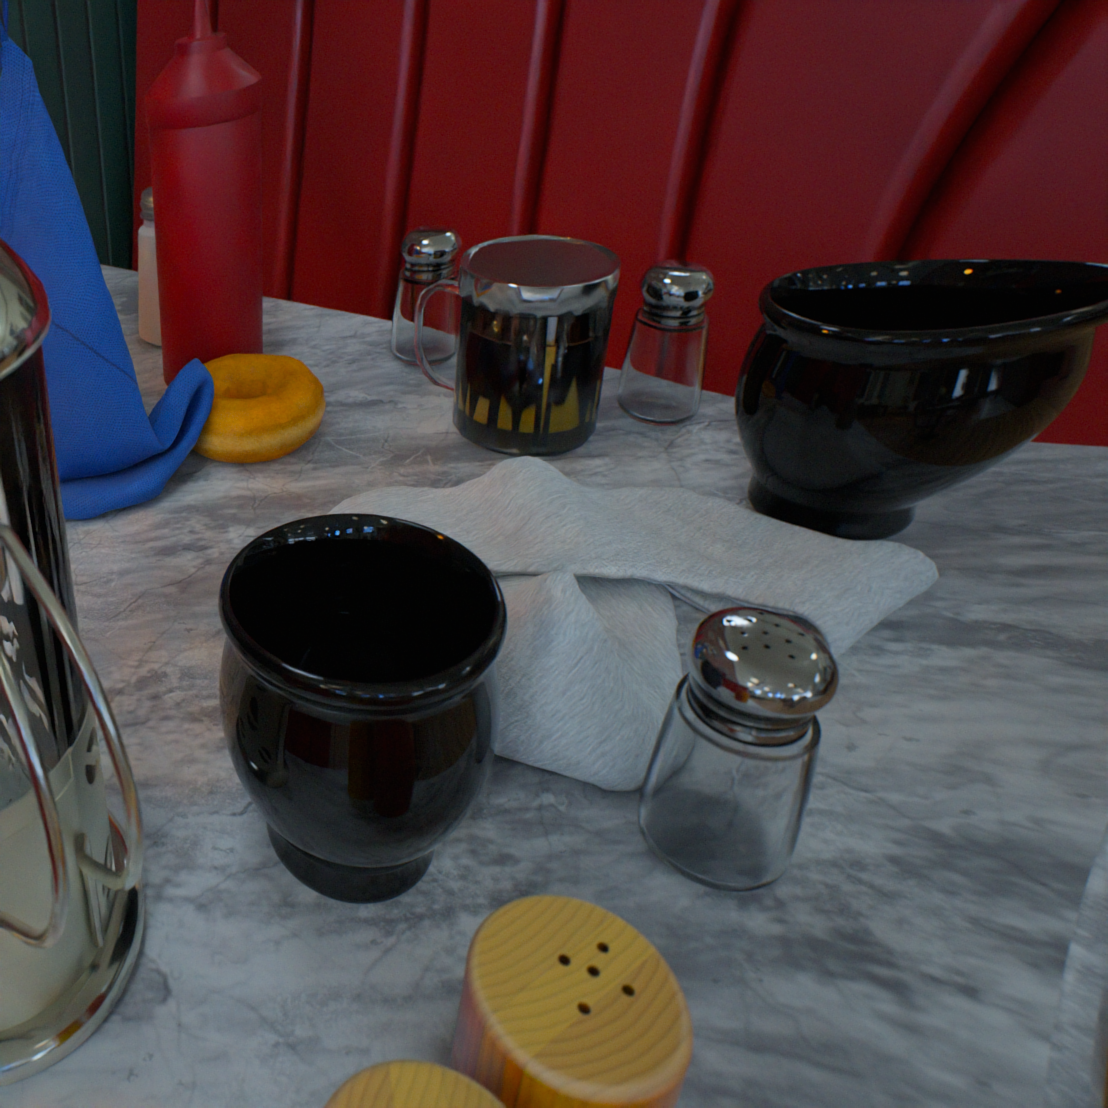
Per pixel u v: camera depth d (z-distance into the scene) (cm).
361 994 29.5
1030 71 72.8
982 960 27.9
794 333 40.0
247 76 58.3
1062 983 27.6
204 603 47.1
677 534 43.3
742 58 80.8
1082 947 28.4
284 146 121.5
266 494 54.7
